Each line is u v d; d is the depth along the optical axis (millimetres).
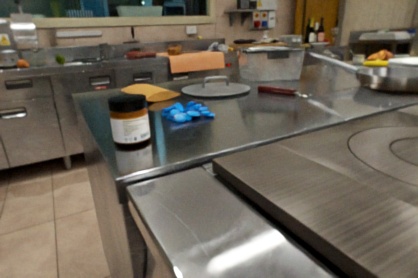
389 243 254
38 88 2089
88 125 653
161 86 1098
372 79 882
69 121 2259
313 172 383
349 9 4332
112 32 2842
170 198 369
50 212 1841
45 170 2432
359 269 234
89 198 1985
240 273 250
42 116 2156
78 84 2211
